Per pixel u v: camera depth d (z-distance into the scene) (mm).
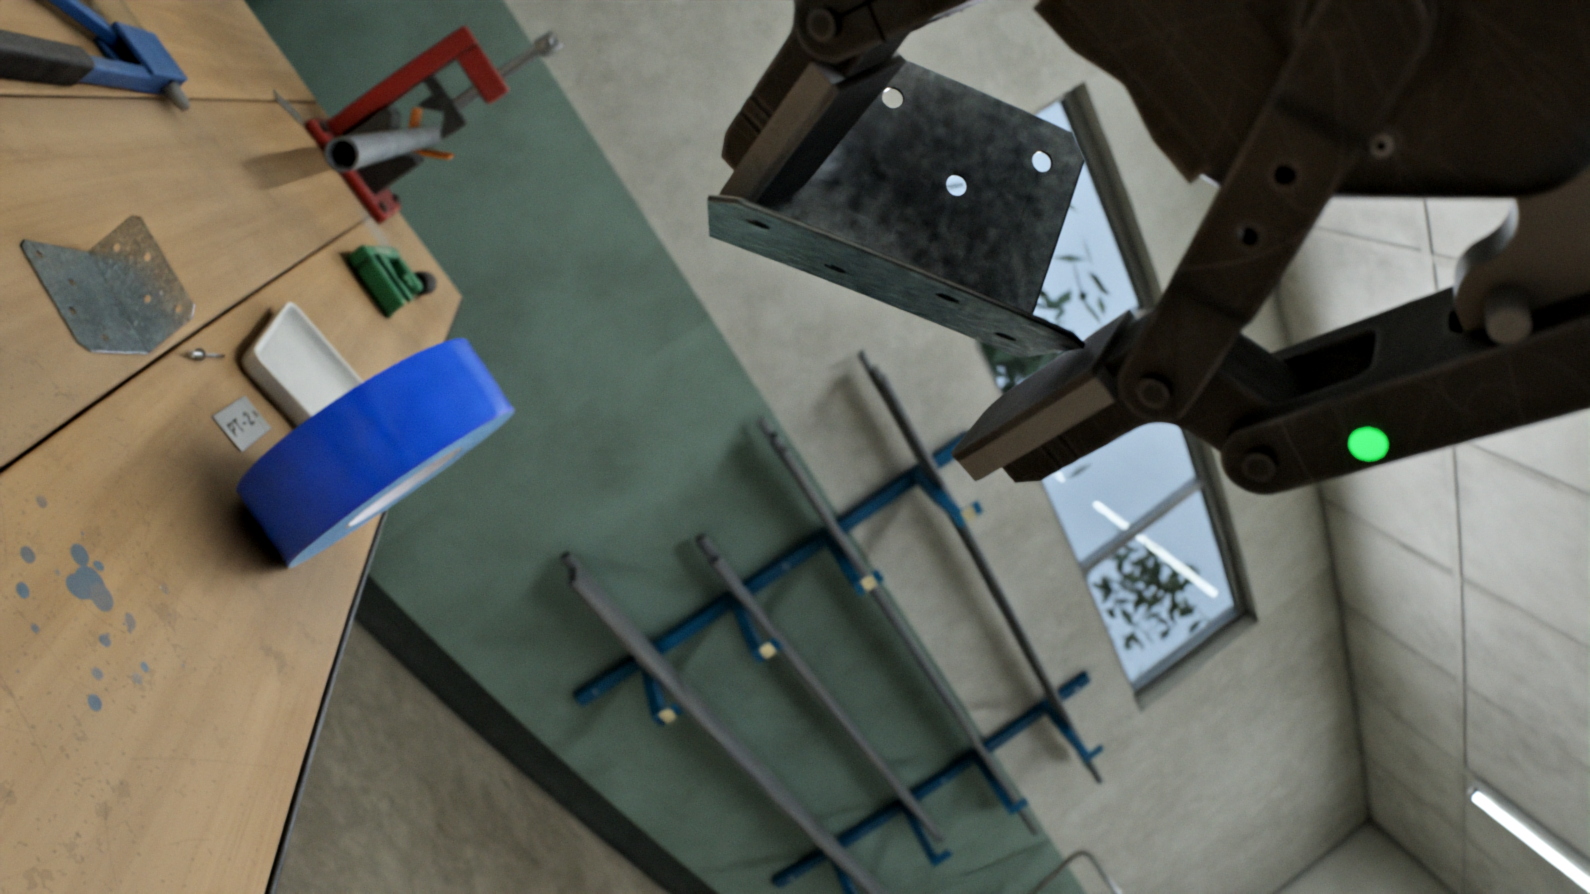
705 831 2654
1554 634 2088
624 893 2436
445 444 392
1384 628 2972
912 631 2565
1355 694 3497
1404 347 103
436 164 1718
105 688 266
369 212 999
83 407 337
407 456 380
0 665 231
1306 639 3220
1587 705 2101
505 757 2333
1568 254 84
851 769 2723
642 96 1788
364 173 1005
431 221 1760
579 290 1912
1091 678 2891
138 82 535
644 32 1736
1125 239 2343
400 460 378
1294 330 2510
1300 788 3687
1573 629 2012
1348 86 78
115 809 241
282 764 330
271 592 396
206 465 404
